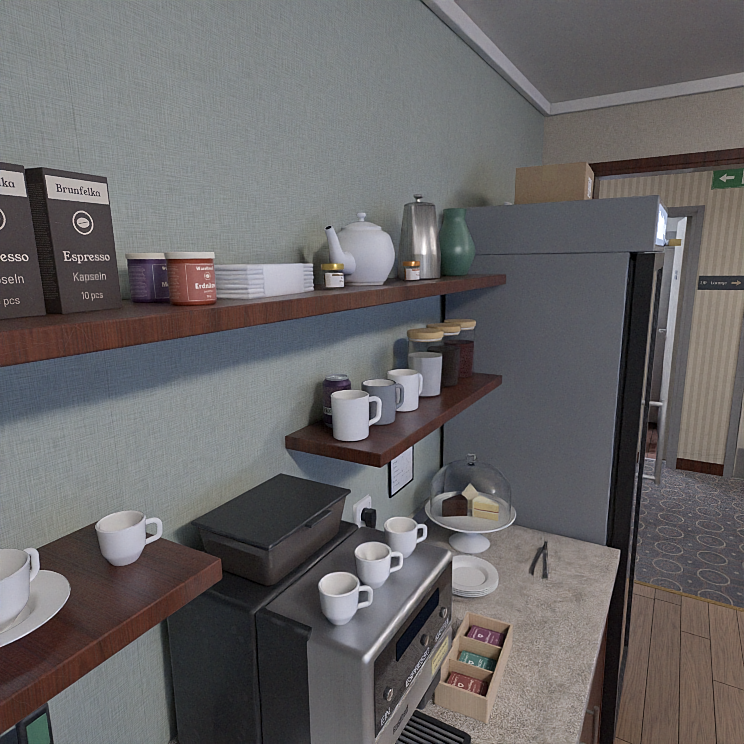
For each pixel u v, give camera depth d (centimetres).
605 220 154.0
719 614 275.4
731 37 198.6
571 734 103.7
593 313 160.2
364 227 109.6
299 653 74.2
